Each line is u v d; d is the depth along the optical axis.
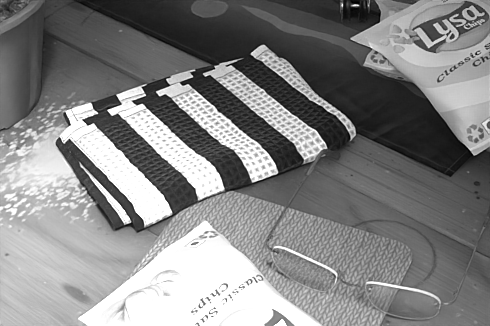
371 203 0.760
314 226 0.738
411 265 0.710
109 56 0.924
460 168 0.787
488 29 0.786
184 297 0.625
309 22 0.954
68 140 0.807
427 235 0.732
